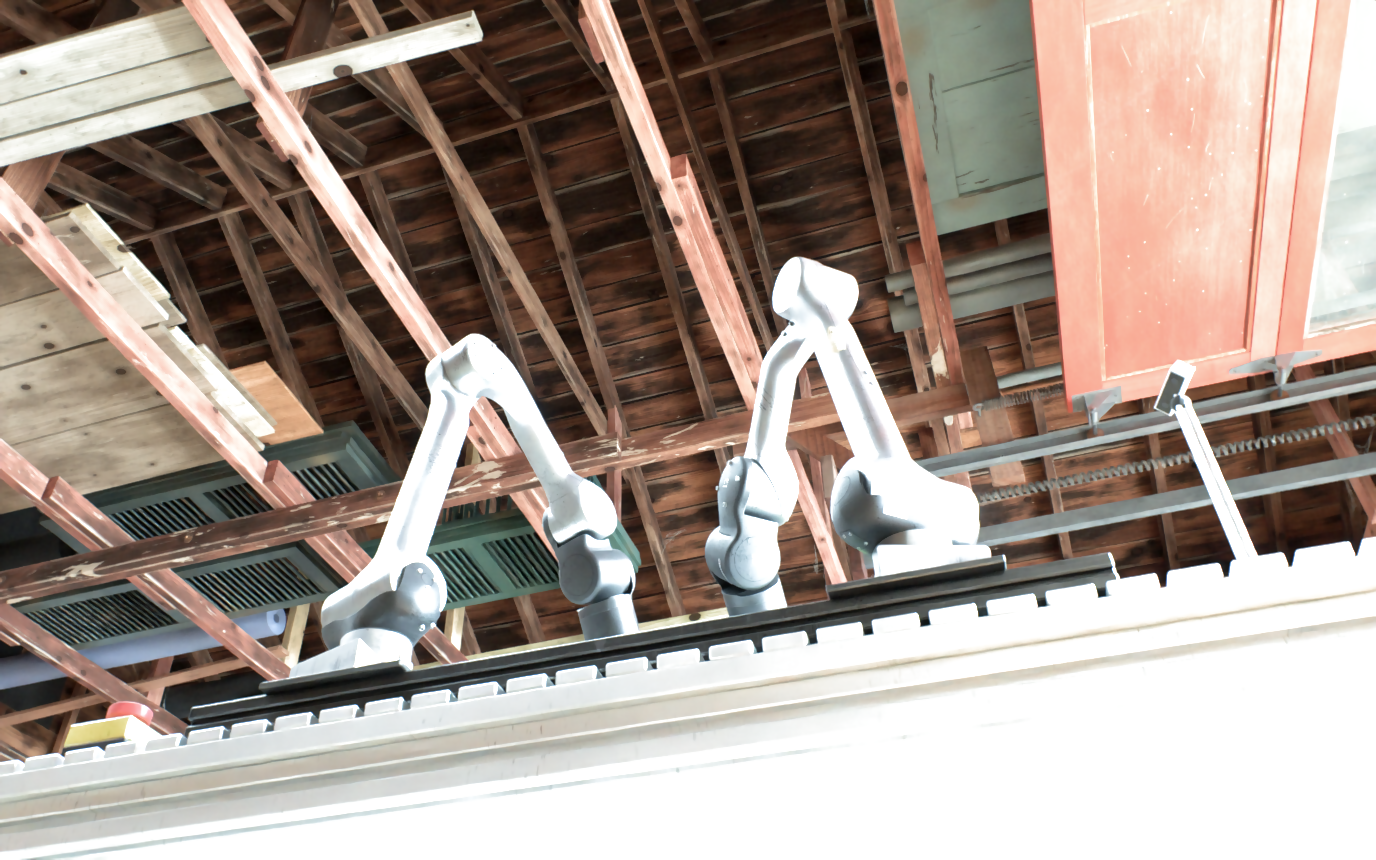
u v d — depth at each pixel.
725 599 1.240
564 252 5.222
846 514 0.926
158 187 5.342
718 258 3.089
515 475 3.639
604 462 3.590
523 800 0.878
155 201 5.473
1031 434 5.334
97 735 1.046
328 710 0.928
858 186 5.046
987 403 3.272
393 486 3.789
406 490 1.157
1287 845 1.098
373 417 5.660
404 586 1.022
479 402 3.570
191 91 2.797
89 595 4.489
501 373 1.322
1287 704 0.872
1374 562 0.750
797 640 0.840
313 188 2.901
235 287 5.669
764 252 5.083
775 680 0.833
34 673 4.990
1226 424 5.162
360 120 5.058
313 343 5.708
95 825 0.937
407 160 5.314
